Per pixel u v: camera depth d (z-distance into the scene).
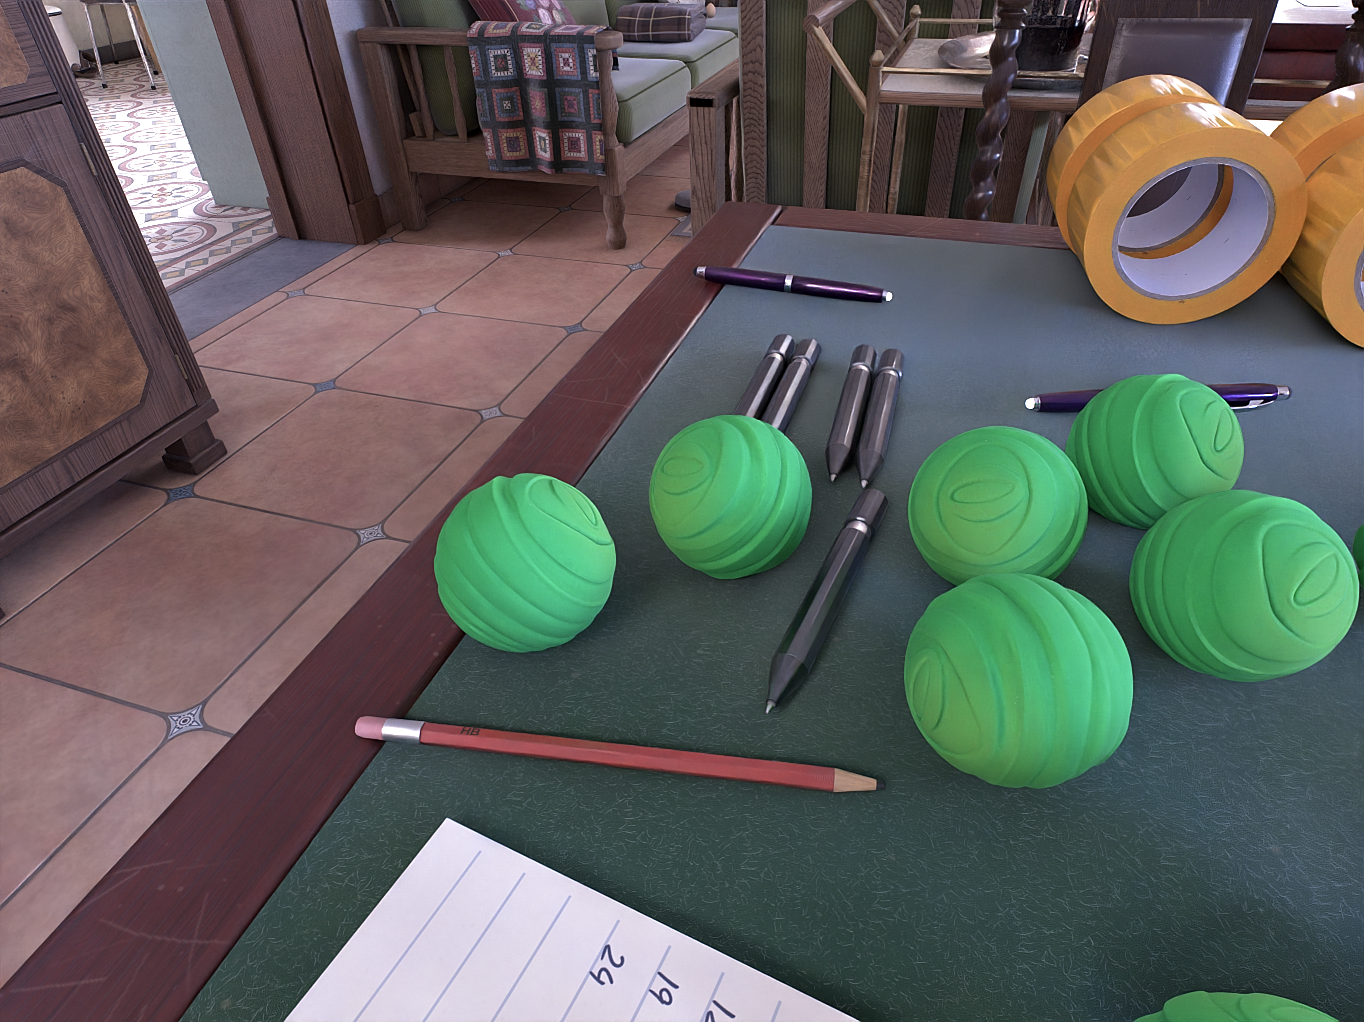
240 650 1.322
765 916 0.233
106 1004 0.219
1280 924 0.227
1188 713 0.283
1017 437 0.305
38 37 1.286
